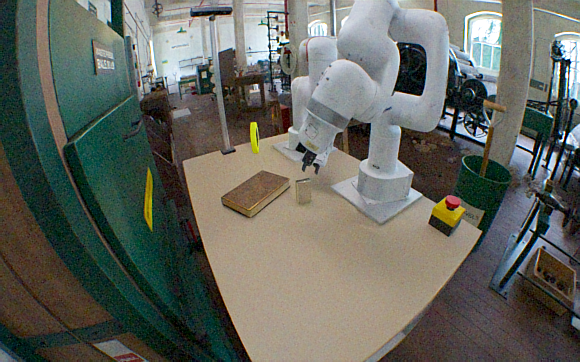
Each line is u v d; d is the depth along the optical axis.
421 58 3.087
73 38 0.177
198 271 0.987
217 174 0.774
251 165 0.825
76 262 0.164
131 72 0.659
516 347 0.602
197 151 3.159
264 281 0.399
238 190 0.625
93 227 0.205
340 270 0.416
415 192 0.615
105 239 0.233
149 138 1.946
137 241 0.320
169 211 0.830
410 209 0.566
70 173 0.177
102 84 0.331
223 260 0.442
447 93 2.987
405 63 3.727
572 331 0.417
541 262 0.976
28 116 0.094
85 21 0.210
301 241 0.491
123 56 0.541
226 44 12.151
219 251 0.465
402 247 0.453
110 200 0.252
